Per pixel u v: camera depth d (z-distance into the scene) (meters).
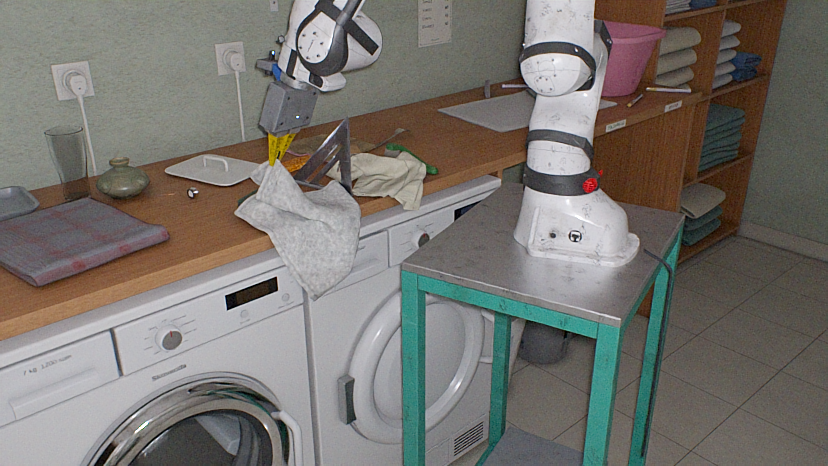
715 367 2.532
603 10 2.618
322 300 1.543
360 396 1.657
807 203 3.255
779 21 3.100
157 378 1.326
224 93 1.909
